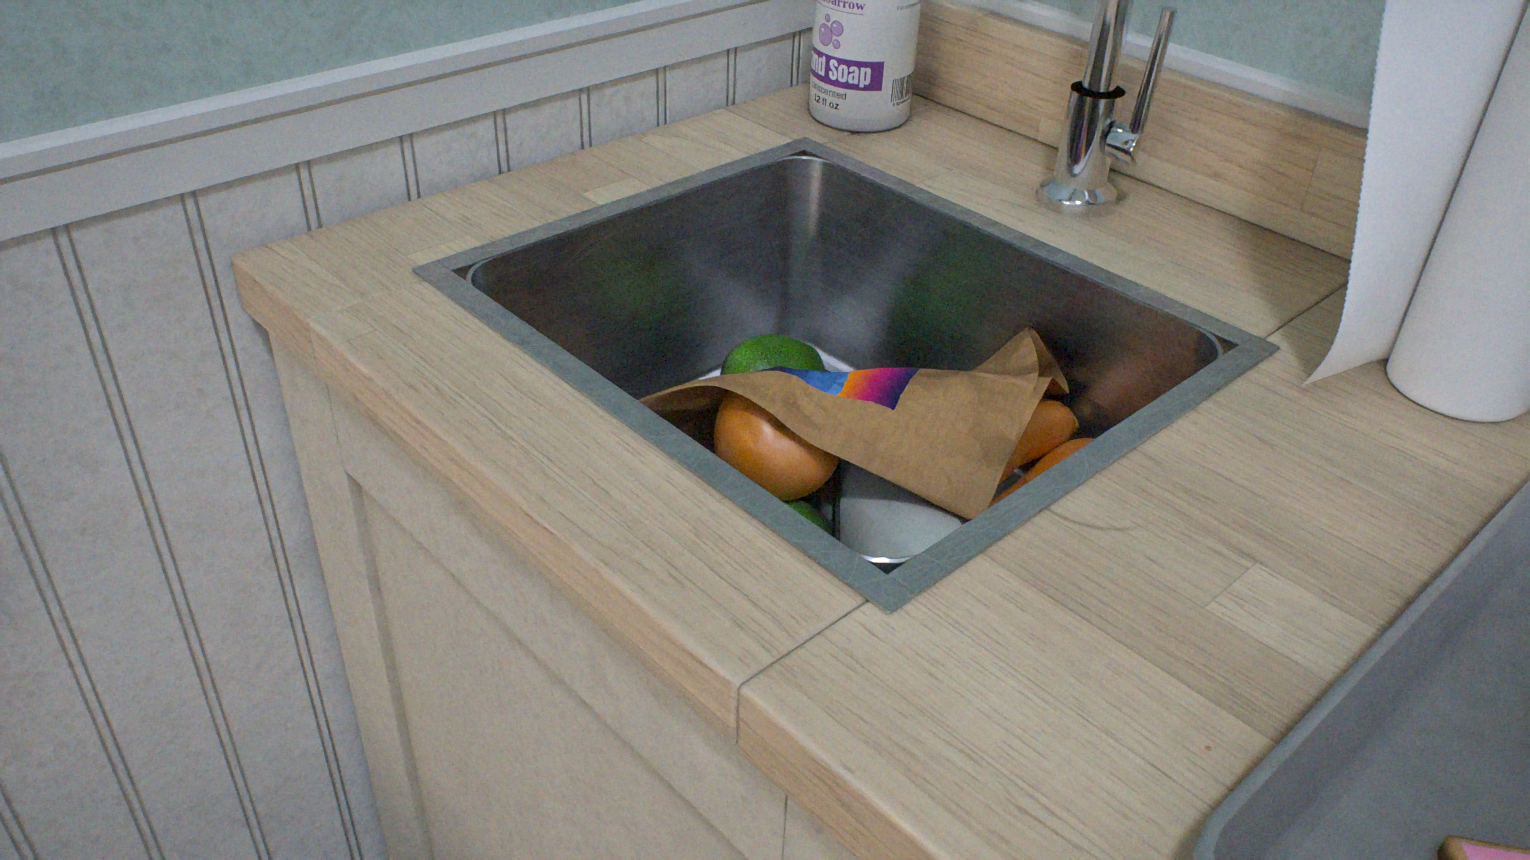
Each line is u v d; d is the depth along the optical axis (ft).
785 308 2.800
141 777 2.608
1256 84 2.371
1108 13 2.252
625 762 1.875
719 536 1.607
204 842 2.813
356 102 2.233
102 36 1.911
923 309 2.548
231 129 2.099
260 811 2.890
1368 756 1.339
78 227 2.015
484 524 1.777
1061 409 2.268
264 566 2.579
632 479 1.698
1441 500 1.729
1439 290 1.846
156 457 2.297
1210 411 1.889
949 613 1.506
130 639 2.436
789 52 2.957
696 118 2.774
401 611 2.419
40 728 2.388
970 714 1.376
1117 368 2.242
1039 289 2.310
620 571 1.545
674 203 2.446
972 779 1.303
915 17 2.639
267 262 2.157
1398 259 1.836
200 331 2.244
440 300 2.073
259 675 2.703
